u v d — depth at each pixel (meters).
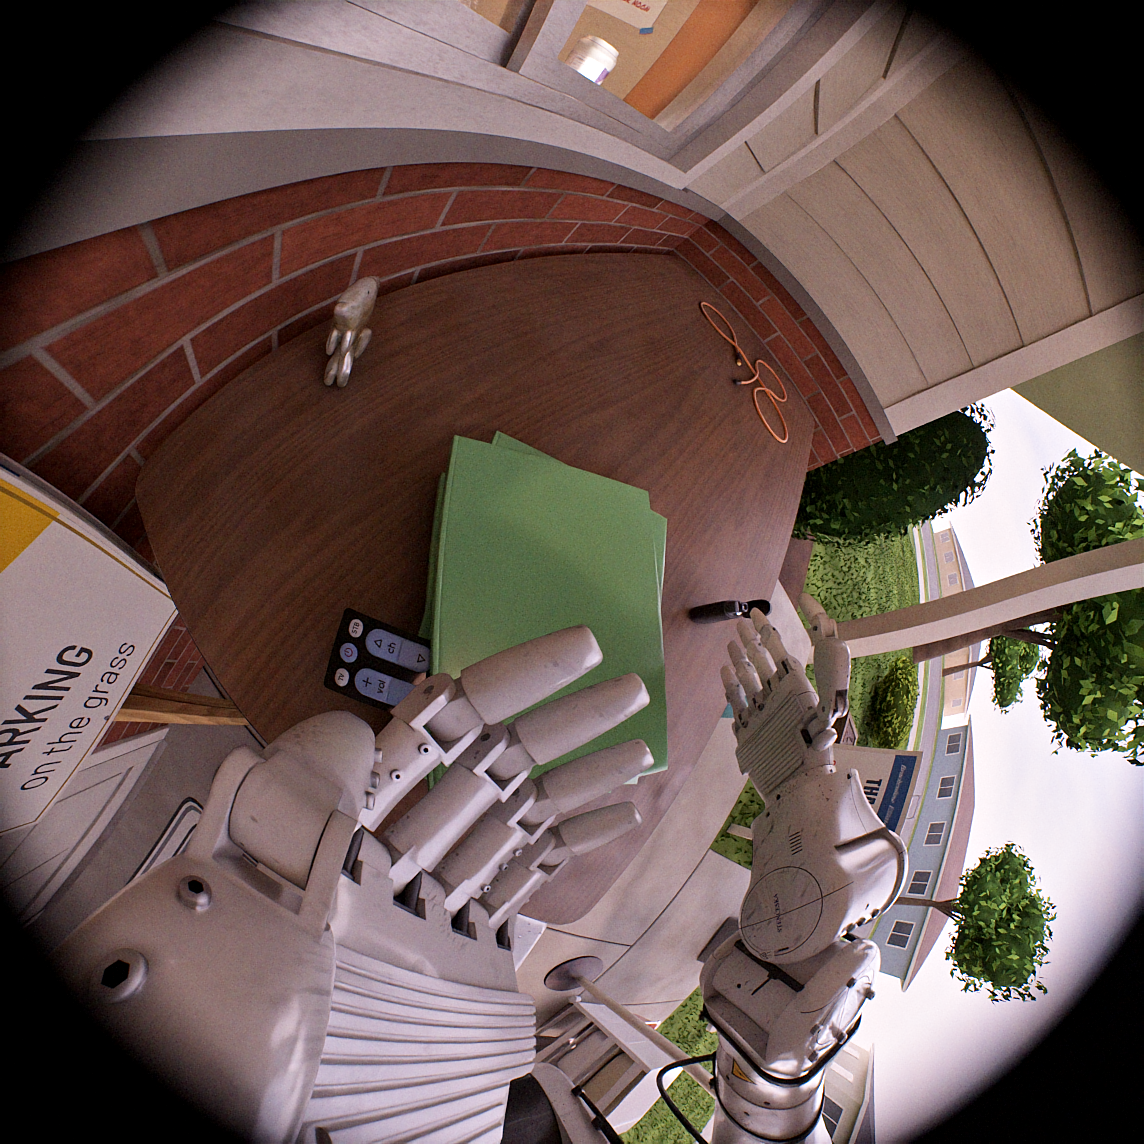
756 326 0.807
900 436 1.094
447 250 0.322
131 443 0.114
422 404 0.294
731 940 0.120
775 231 0.535
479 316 0.346
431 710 0.073
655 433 0.438
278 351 0.219
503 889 0.079
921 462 1.029
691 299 0.646
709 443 0.497
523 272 0.401
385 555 0.256
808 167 0.294
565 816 0.278
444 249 0.316
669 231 0.612
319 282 0.214
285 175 0.061
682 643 0.385
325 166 0.076
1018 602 0.531
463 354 0.325
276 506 0.214
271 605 0.201
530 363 0.365
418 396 0.293
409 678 0.197
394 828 0.065
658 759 0.256
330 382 0.244
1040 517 2.213
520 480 0.261
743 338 0.734
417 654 0.202
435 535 0.252
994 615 0.652
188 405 0.170
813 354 0.755
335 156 0.073
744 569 0.472
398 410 0.281
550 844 0.091
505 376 0.345
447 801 0.073
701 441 0.488
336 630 0.226
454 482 0.234
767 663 0.281
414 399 0.291
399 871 0.056
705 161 0.290
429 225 0.250
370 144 0.081
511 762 0.086
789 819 0.145
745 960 0.097
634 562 0.296
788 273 0.606
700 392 0.526
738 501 0.501
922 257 0.287
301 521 0.225
